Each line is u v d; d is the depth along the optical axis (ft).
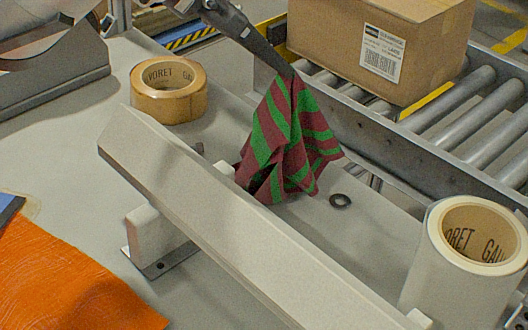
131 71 3.022
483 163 3.942
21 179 2.641
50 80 2.997
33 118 2.950
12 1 1.585
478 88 4.642
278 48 4.936
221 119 3.025
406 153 4.069
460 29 4.312
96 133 2.894
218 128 2.973
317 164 2.670
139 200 2.595
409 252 2.473
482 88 4.692
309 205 2.634
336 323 1.782
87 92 3.125
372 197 2.692
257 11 9.892
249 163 2.435
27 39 1.681
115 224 2.489
